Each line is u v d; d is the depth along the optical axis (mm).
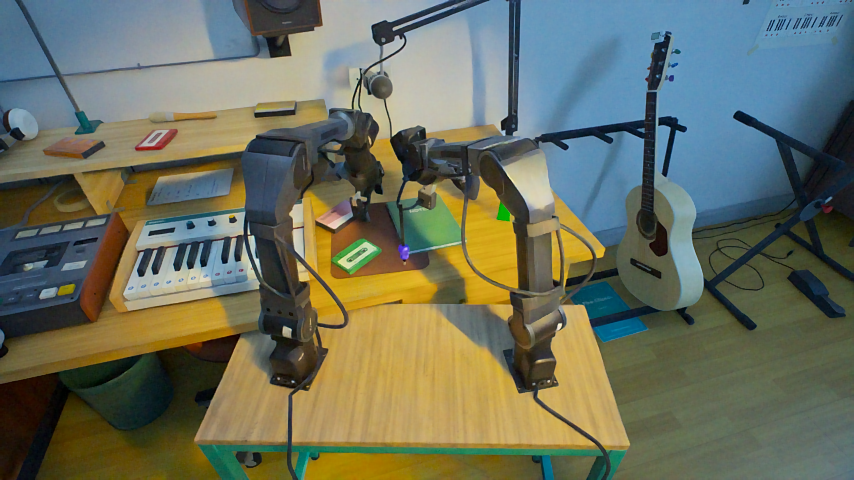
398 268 1001
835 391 1574
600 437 743
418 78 1441
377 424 764
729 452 1412
